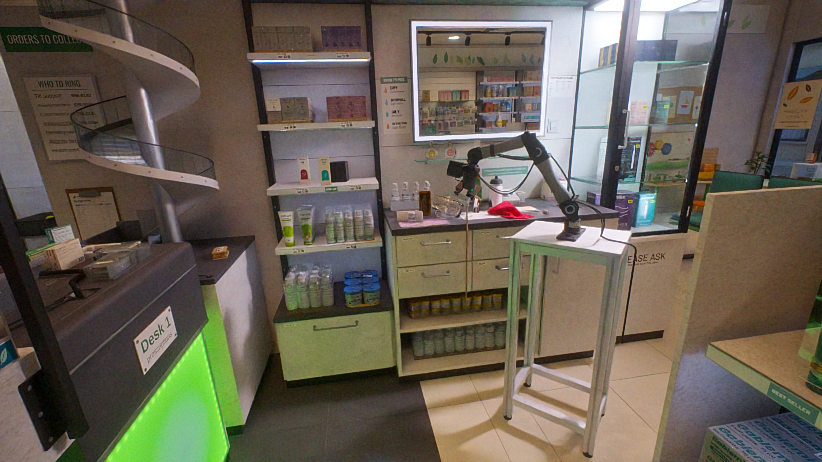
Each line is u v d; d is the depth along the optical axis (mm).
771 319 716
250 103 1904
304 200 2059
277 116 1706
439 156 2111
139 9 1632
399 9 1864
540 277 1884
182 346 1215
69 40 1743
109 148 1542
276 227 2032
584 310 1989
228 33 1800
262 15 1776
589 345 2064
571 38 2042
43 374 686
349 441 1644
